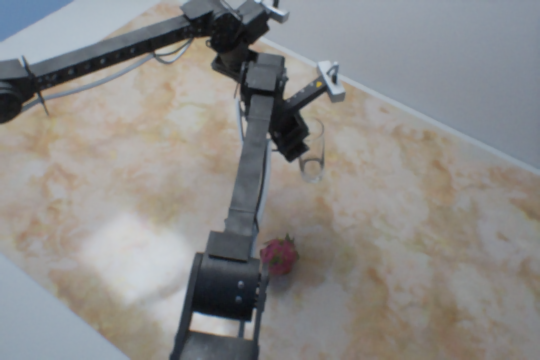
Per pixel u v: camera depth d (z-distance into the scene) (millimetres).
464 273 1170
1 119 767
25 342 991
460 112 1450
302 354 1017
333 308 1087
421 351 1040
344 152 1393
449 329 1076
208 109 1463
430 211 1281
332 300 1099
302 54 1666
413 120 1500
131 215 1203
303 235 1204
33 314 1028
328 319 1070
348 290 1118
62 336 1004
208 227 1198
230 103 1487
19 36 1617
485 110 1400
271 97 819
